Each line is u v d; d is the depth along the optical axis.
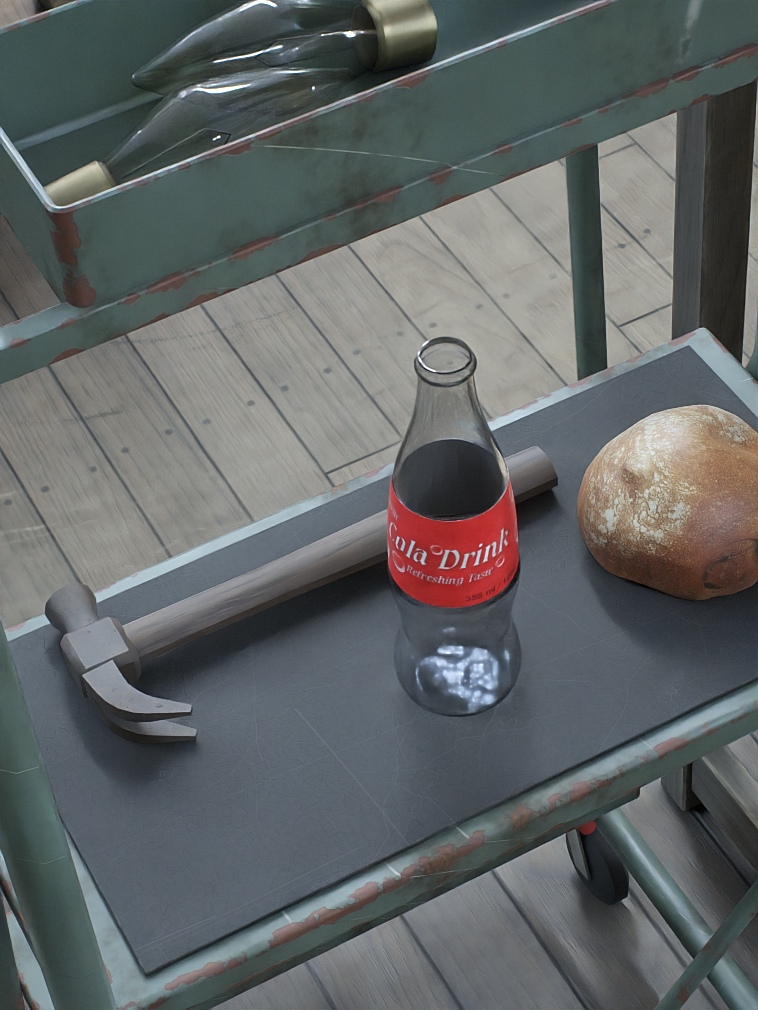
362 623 1.128
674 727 1.076
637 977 1.821
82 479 2.235
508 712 1.085
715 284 1.503
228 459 2.238
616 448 1.124
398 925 1.869
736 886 1.870
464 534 0.989
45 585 2.146
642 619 1.117
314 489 2.203
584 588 1.133
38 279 2.438
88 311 0.746
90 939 0.931
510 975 1.830
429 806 1.052
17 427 2.290
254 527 1.181
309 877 1.031
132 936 1.017
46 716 1.104
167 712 1.070
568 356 2.299
